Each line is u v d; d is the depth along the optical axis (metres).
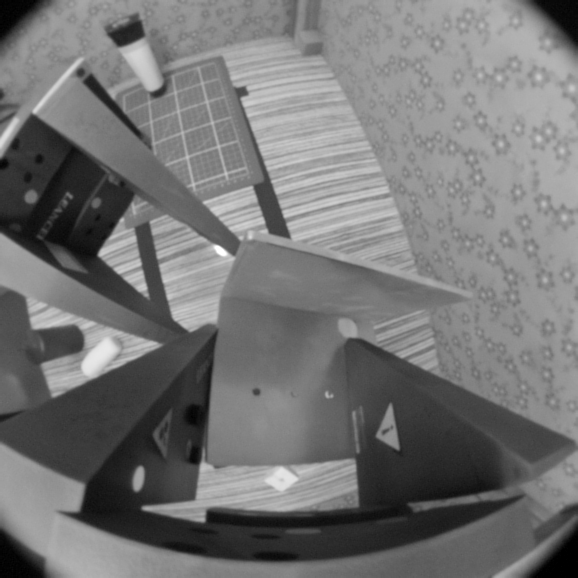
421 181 0.271
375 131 0.321
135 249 0.330
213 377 0.091
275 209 0.342
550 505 0.118
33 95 0.053
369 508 0.055
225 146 0.338
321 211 0.345
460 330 0.278
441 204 0.251
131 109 0.332
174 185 0.084
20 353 1.116
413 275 0.069
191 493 0.061
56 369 0.316
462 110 0.165
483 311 0.229
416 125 0.235
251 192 0.341
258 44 0.351
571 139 0.083
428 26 0.140
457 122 0.178
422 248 0.318
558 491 0.113
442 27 0.128
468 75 0.138
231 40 0.336
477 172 0.182
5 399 1.088
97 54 0.247
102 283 0.090
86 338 0.322
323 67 0.355
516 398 0.189
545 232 0.132
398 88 0.231
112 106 0.084
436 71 0.167
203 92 0.339
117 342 0.311
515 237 0.164
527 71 0.088
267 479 0.317
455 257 0.256
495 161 0.157
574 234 0.106
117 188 0.104
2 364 1.099
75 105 0.055
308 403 0.097
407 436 0.057
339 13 0.241
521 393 0.182
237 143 0.339
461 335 0.278
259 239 0.055
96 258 0.113
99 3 0.161
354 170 0.350
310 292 0.093
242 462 0.075
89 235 0.103
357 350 0.103
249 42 0.350
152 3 0.204
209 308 0.334
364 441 0.080
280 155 0.345
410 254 0.350
